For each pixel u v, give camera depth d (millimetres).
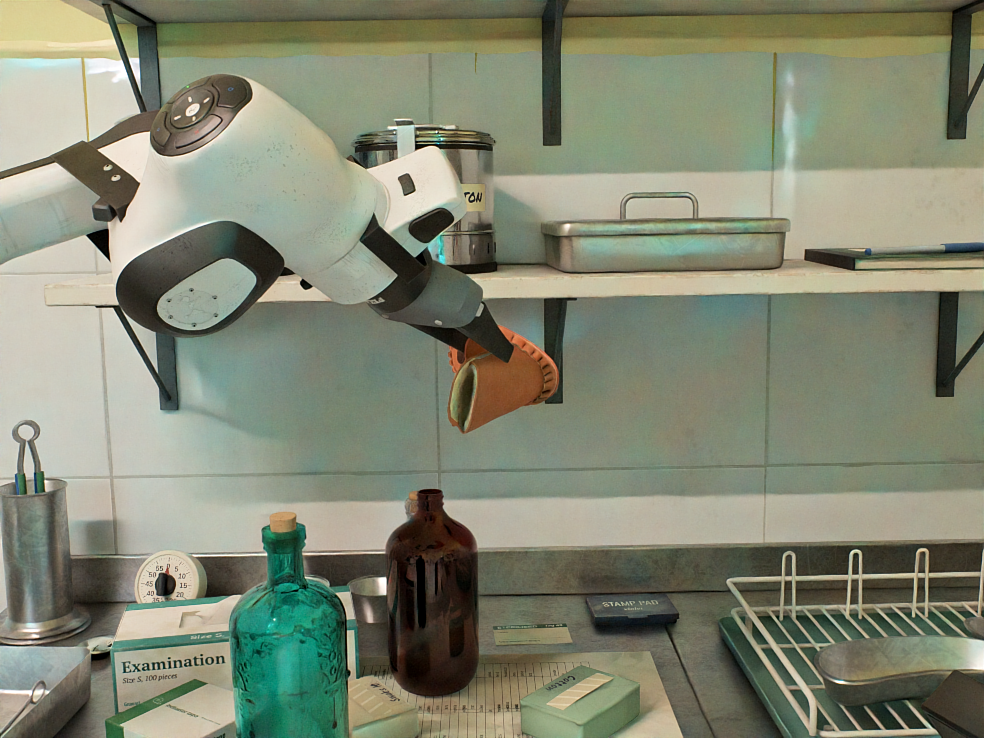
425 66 1280
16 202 764
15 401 1333
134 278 702
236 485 1351
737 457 1351
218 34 1281
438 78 1282
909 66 1285
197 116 667
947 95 1290
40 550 1230
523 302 1321
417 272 761
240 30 1281
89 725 1031
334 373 1332
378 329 1324
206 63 1278
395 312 842
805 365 1335
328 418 1340
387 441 1345
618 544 1366
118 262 711
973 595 1334
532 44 1274
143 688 1049
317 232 721
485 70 1282
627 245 1114
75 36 1281
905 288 1087
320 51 1275
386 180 773
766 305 1324
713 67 1283
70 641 1234
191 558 1272
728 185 1303
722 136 1295
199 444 1343
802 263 1243
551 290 1084
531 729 987
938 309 1327
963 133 1291
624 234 1108
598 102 1288
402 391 1336
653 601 1293
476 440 1345
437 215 750
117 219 730
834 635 1212
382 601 1263
